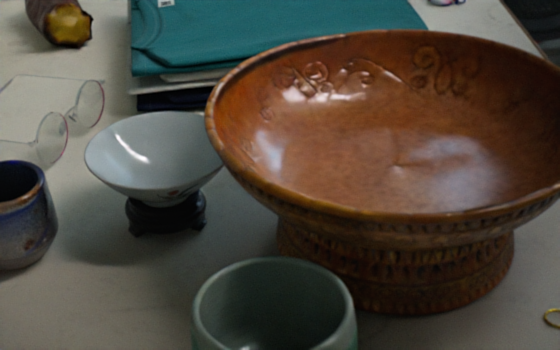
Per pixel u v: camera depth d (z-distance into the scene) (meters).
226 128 0.661
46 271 0.683
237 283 0.555
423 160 0.651
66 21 1.066
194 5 1.048
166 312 0.626
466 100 0.708
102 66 1.025
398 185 0.626
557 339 0.554
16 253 0.664
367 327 0.588
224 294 0.552
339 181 0.639
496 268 0.602
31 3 1.123
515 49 0.688
